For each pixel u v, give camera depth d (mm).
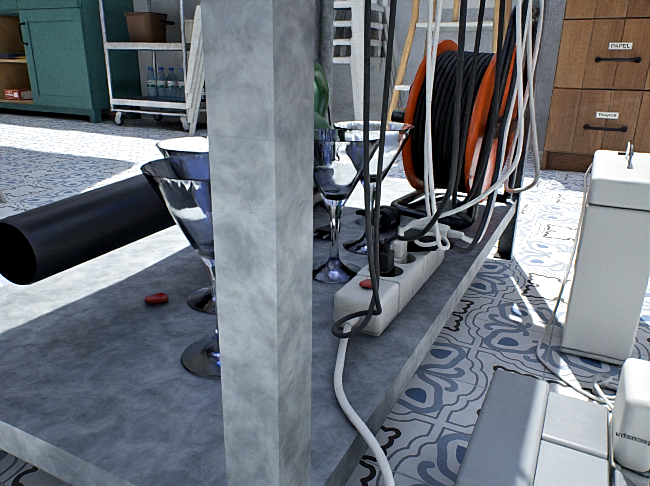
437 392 686
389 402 463
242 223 240
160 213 620
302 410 289
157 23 3206
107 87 3496
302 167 245
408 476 547
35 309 585
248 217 237
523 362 760
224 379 274
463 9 392
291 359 267
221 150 233
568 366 752
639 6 1857
